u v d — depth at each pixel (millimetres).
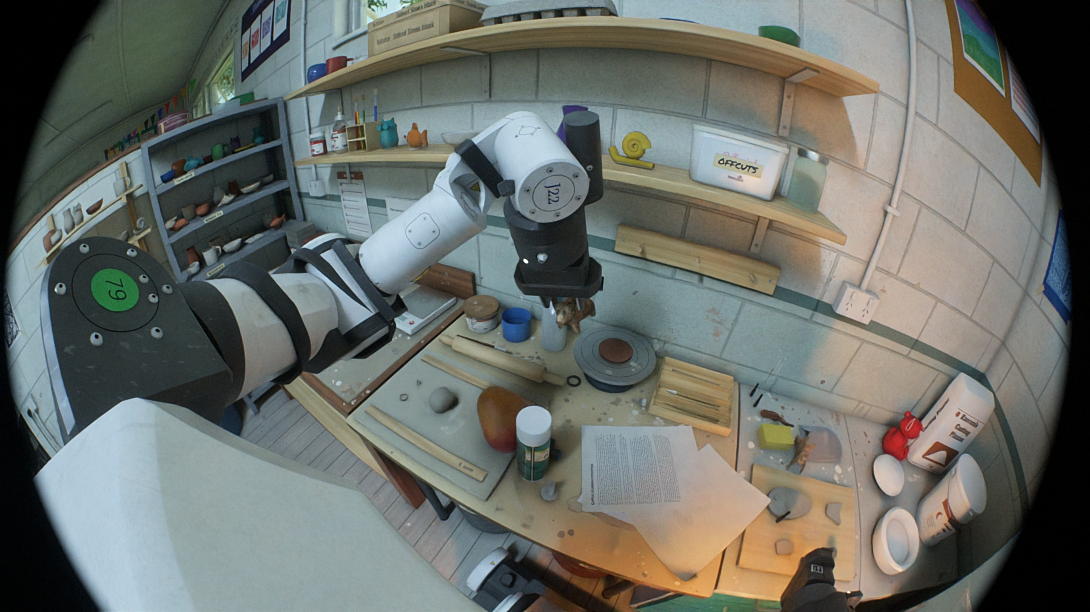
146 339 63
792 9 326
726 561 428
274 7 827
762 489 537
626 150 570
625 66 577
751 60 397
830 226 407
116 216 558
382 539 53
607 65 592
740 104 509
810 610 164
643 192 717
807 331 663
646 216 743
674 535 493
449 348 939
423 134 730
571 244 346
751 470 590
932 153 279
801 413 711
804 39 353
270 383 1486
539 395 789
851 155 425
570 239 339
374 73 779
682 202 684
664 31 374
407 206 1086
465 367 860
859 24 248
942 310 391
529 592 769
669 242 729
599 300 928
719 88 513
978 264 264
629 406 776
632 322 913
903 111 289
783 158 415
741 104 508
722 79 499
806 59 279
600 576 915
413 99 849
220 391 94
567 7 434
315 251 286
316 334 248
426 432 680
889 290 488
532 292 447
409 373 829
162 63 1028
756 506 502
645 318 886
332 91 969
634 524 522
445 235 300
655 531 505
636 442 685
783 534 436
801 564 268
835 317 604
